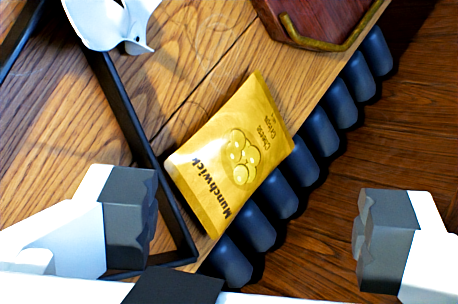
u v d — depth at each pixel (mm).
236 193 607
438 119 847
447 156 791
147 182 123
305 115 717
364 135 903
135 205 114
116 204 114
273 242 773
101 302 78
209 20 589
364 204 123
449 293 106
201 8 580
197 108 595
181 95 578
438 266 107
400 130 874
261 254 834
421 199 121
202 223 598
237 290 810
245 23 624
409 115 883
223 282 83
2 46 442
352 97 894
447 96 871
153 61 549
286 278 781
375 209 117
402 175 807
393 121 891
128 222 116
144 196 117
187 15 569
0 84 423
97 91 512
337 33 698
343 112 848
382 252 115
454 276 104
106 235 118
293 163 790
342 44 695
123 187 119
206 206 593
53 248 106
